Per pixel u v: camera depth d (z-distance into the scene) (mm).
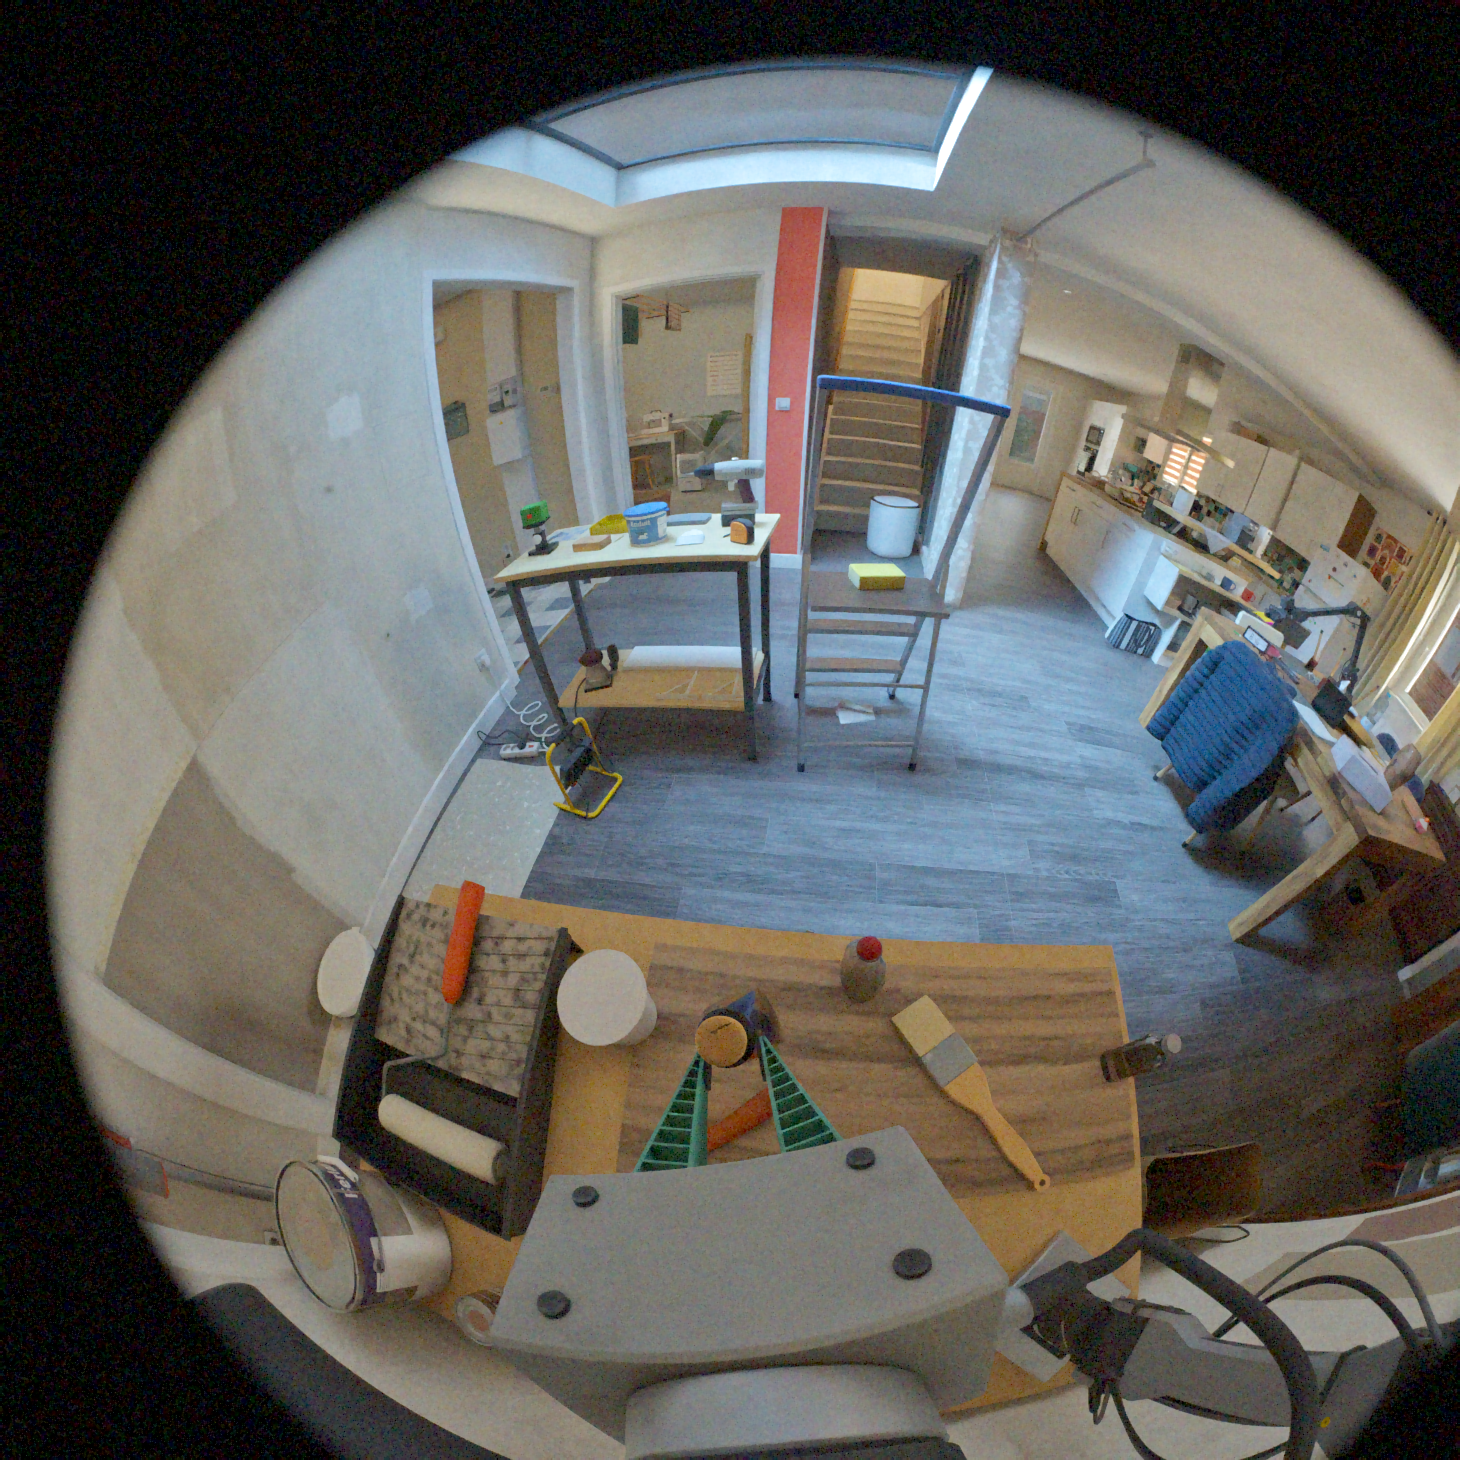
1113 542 2530
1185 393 1526
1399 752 862
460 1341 169
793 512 2447
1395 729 1634
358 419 407
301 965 728
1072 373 4080
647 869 1403
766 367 1622
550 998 391
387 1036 339
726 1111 397
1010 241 663
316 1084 686
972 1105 404
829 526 3334
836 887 1426
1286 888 1150
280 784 646
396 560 902
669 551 1045
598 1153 355
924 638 2333
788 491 2325
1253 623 1635
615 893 1344
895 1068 436
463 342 950
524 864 1363
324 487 445
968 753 1825
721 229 776
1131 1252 63
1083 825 1665
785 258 1002
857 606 1168
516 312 921
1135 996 1271
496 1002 382
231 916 458
